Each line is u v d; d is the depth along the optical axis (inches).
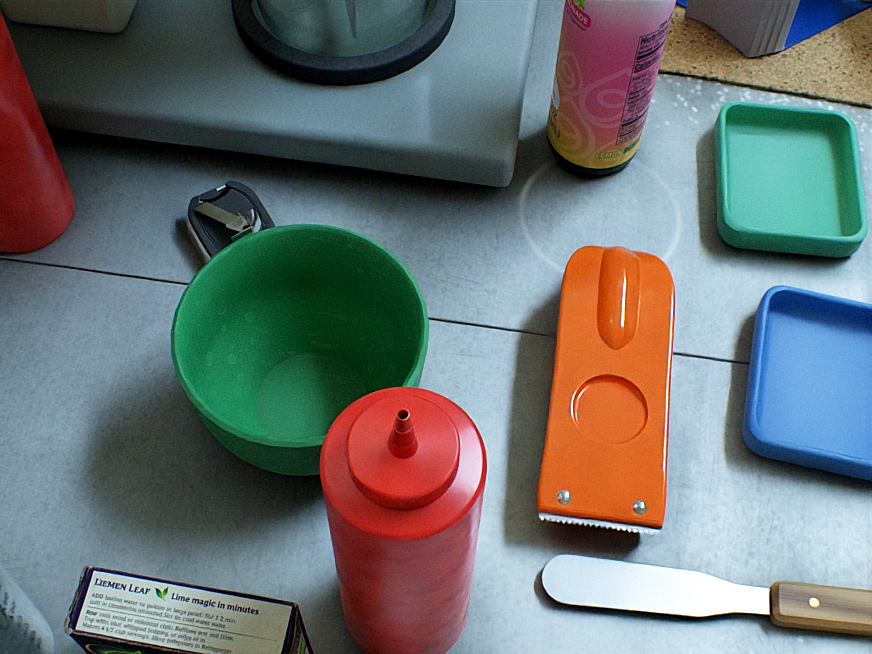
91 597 17.19
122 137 25.37
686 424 22.14
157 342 22.72
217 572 20.36
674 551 20.81
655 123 26.01
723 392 22.52
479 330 23.08
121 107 24.11
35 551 20.44
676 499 21.34
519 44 25.31
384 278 20.80
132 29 25.24
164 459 21.44
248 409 21.48
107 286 23.36
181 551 20.54
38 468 21.27
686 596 20.14
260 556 20.54
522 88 24.75
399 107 24.27
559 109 24.02
